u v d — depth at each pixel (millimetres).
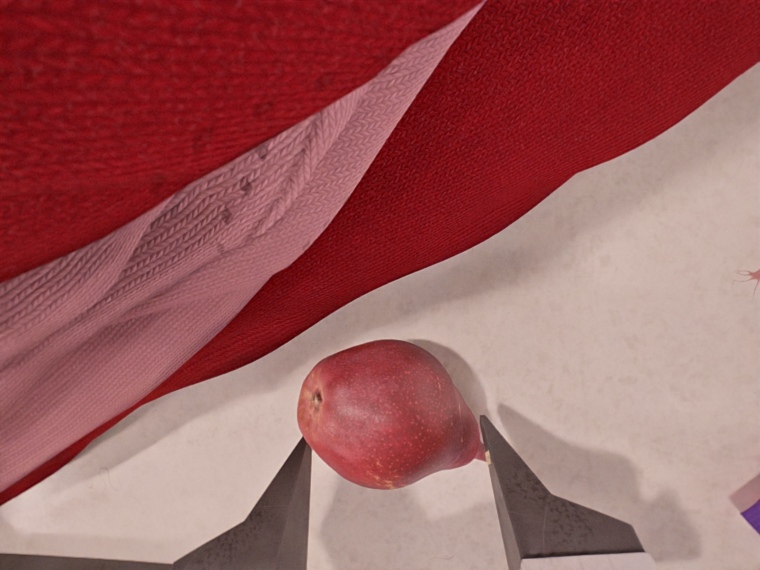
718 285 195
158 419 226
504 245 201
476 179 151
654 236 195
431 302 207
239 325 165
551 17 124
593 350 203
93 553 238
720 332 197
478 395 210
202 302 136
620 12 130
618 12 129
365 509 222
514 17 121
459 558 220
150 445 228
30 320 93
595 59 136
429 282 206
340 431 149
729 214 191
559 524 128
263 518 144
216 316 140
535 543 124
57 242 59
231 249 119
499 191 160
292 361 216
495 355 207
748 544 207
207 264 121
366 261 163
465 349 208
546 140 150
